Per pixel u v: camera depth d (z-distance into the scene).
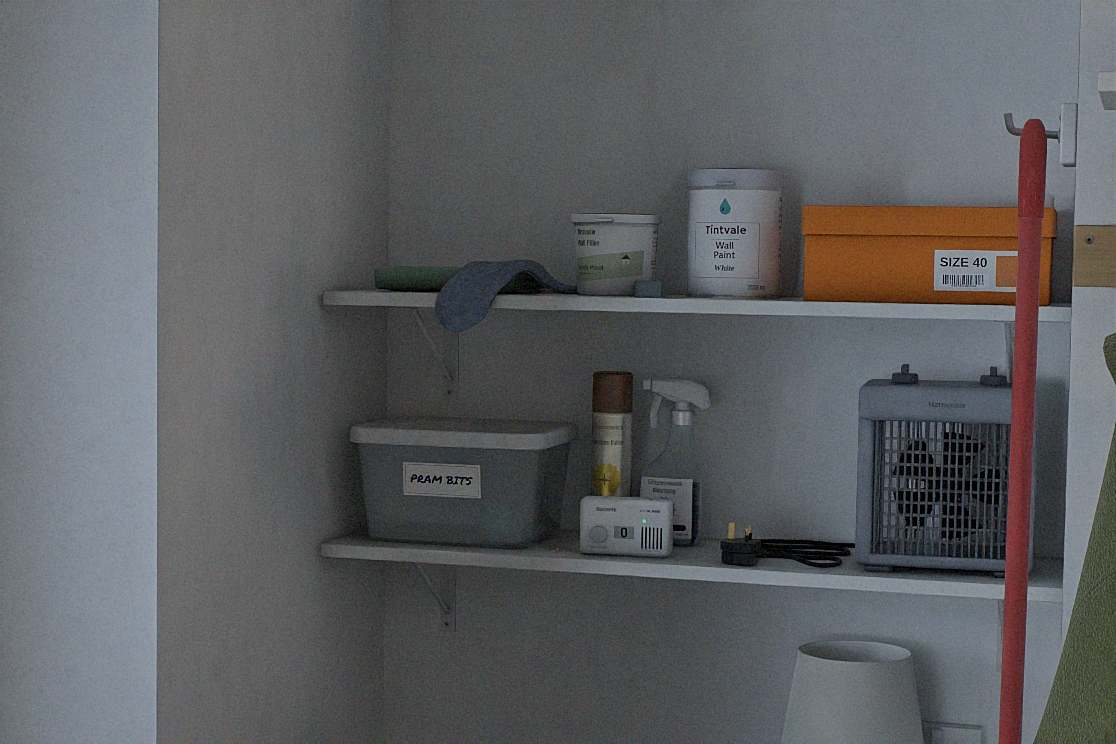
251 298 2.470
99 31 2.241
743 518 2.772
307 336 2.637
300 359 2.618
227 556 2.429
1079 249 1.930
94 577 2.281
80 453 2.277
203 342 2.350
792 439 2.746
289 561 2.605
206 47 2.332
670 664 2.814
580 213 2.649
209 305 2.361
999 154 2.645
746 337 2.757
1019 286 1.991
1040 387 2.646
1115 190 1.933
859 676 2.530
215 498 2.393
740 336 2.760
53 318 2.278
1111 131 1.931
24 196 2.280
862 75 2.692
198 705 2.367
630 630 2.829
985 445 2.671
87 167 2.255
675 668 2.812
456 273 2.657
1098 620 1.816
